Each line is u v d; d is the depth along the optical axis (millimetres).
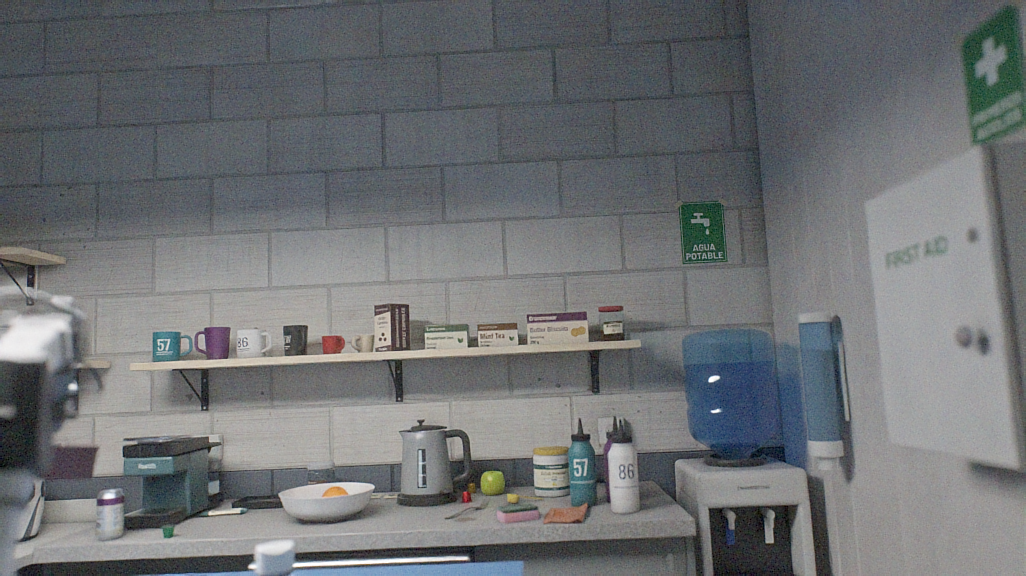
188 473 2028
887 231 1292
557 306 2393
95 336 2422
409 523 1827
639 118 2456
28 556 1903
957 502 1376
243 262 2434
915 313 1211
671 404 2350
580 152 2448
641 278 2397
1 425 737
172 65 2516
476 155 2455
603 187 2433
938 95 1374
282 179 2462
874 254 1344
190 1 2539
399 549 1807
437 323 2397
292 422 2373
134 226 2456
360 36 2511
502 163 2452
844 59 1764
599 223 2420
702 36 2482
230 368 2396
